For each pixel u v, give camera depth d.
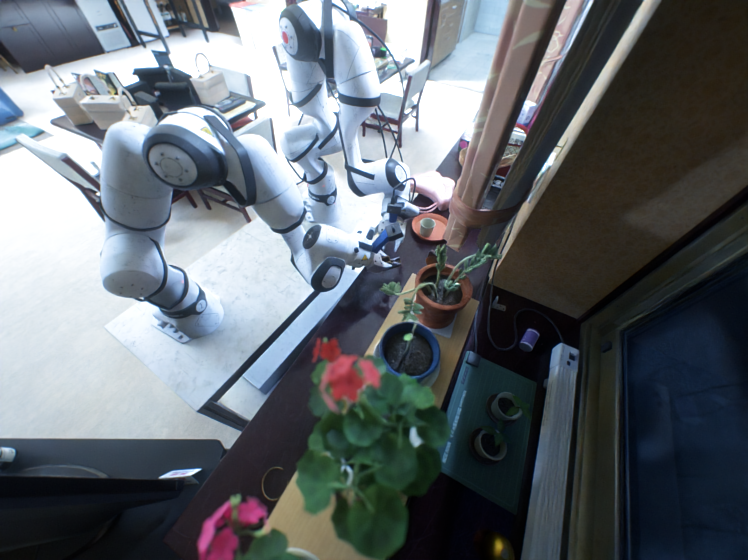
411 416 0.333
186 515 0.572
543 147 0.494
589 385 0.717
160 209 0.574
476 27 5.816
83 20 3.901
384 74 2.536
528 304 0.872
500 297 0.884
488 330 0.807
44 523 0.558
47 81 3.568
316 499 0.235
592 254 0.684
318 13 0.652
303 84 0.812
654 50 0.417
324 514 0.405
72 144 2.711
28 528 0.536
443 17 3.835
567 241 0.691
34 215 2.106
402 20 3.673
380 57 2.824
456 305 0.505
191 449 0.945
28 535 0.548
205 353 0.860
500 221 0.661
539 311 0.858
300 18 0.633
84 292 1.720
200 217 2.161
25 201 2.196
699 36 0.390
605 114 0.493
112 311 1.649
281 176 0.557
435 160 2.780
